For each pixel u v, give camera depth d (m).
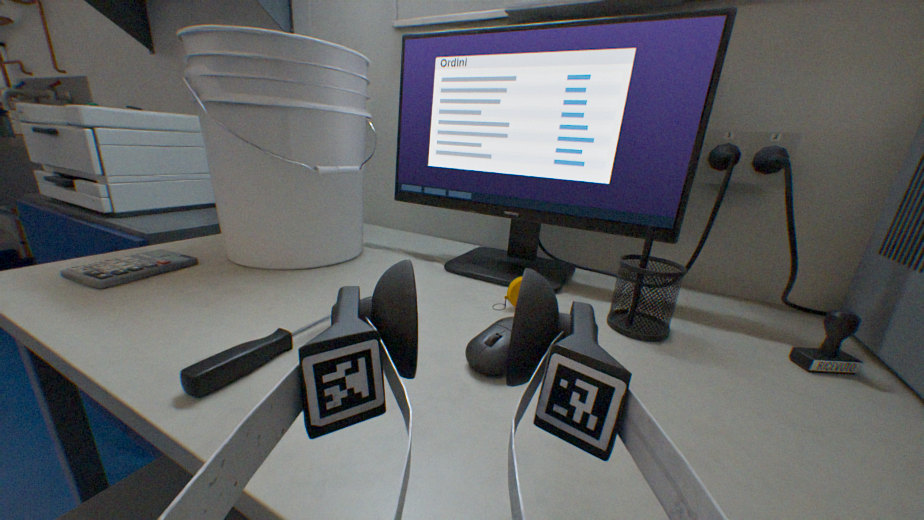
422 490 0.260
